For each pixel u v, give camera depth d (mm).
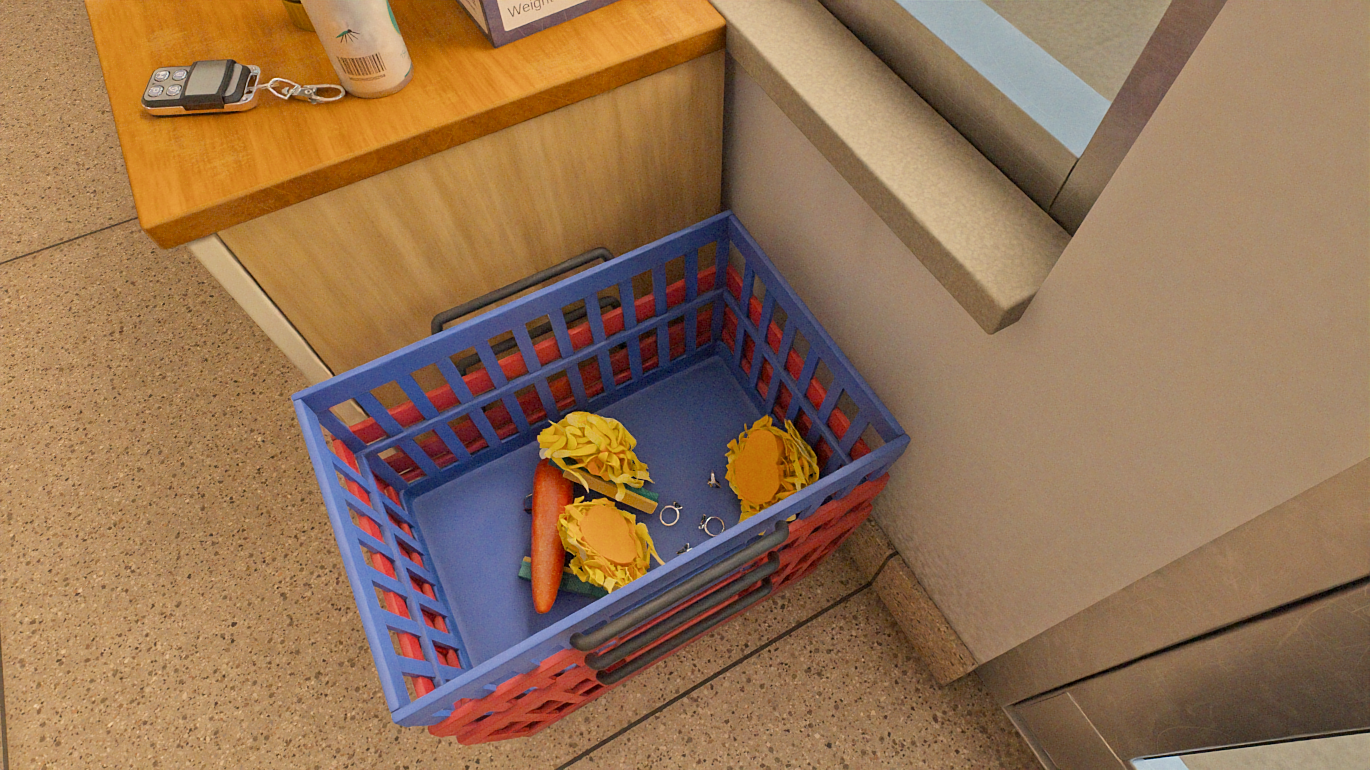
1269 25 263
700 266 800
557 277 698
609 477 701
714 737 764
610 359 751
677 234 651
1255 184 290
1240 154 290
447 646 626
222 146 497
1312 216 277
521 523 733
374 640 479
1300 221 282
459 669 620
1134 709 575
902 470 670
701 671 796
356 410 700
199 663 809
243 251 515
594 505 699
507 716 586
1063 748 702
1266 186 287
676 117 616
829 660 800
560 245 666
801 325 620
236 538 880
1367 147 253
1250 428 338
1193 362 349
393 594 566
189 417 964
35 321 1044
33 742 774
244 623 830
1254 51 271
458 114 511
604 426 705
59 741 774
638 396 805
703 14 564
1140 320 365
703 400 801
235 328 1034
